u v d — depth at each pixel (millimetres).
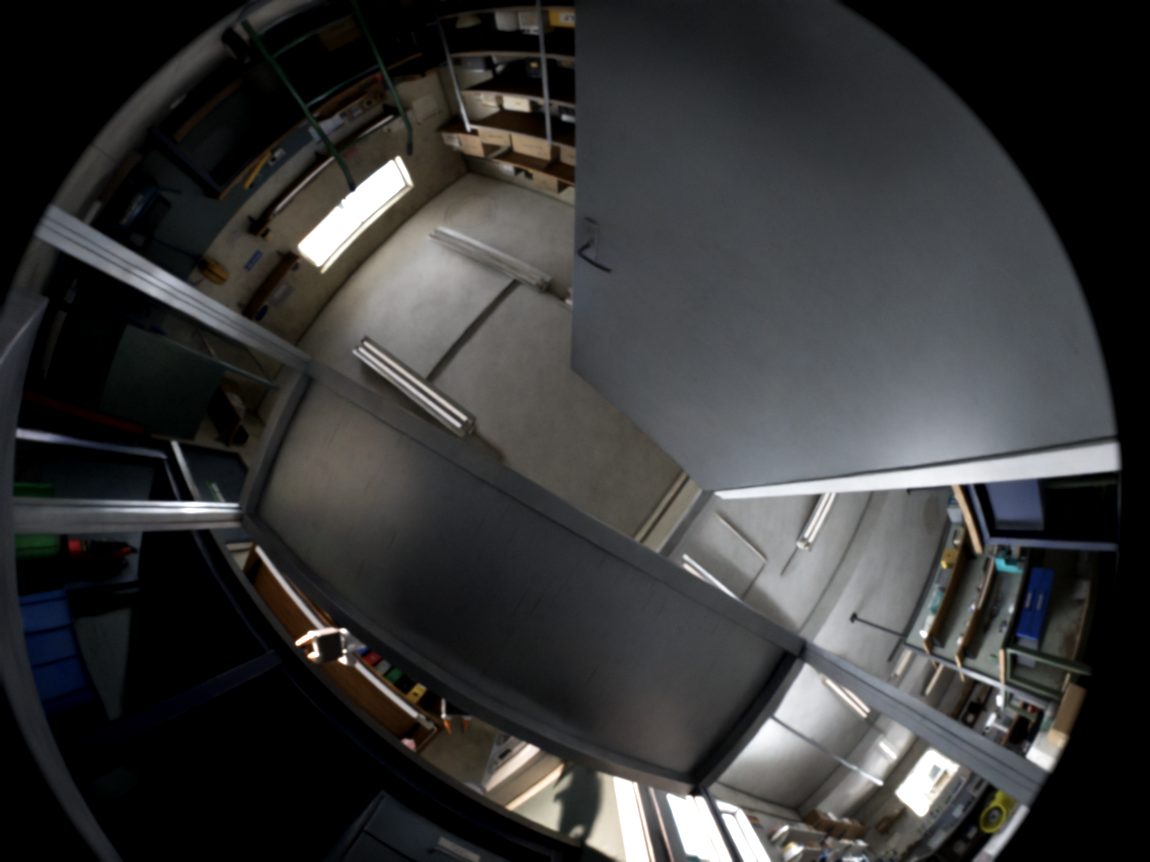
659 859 351
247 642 518
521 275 2496
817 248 308
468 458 510
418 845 367
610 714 520
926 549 2213
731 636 512
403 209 2538
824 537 2350
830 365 477
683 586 484
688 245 528
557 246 2579
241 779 460
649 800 544
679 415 1251
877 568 2282
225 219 1075
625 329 1026
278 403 541
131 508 249
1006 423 139
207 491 1392
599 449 2499
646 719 515
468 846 425
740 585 2395
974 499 413
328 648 756
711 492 1707
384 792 457
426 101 1453
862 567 2080
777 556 2380
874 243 211
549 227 2593
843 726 2216
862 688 284
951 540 1402
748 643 509
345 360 2665
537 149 1691
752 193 313
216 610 528
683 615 519
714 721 506
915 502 2253
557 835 514
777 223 330
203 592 533
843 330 389
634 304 866
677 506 1997
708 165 319
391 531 553
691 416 1178
